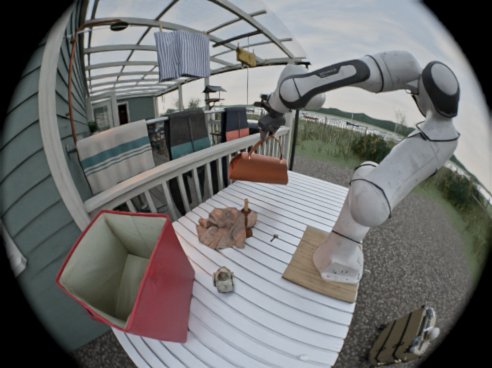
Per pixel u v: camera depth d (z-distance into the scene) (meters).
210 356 0.194
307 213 0.744
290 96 0.325
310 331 0.263
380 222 0.214
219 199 0.850
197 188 1.057
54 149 0.206
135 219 0.317
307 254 0.504
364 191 0.231
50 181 0.213
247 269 0.479
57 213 0.250
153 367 0.108
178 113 0.854
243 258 0.517
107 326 0.377
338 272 0.391
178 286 0.290
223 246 0.559
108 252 0.291
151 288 0.182
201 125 1.037
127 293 0.283
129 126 0.618
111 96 1.623
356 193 0.250
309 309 0.325
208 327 0.286
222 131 1.328
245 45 1.470
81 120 0.825
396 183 0.199
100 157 0.518
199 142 1.066
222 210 0.735
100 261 0.245
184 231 0.621
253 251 0.546
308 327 0.270
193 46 0.610
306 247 0.534
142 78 2.275
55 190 0.239
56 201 0.244
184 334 0.230
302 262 0.474
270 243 0.581
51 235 0.206
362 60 0.187
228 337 0.257
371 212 0.215
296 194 0.903
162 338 0.144
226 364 0.176
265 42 1.320
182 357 0.173
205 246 0.558
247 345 0.236
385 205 0.199
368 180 0.240
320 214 0.732
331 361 0.145
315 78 0.271
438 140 0.108
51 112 0.143
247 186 0.982
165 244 0.272
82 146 0.408
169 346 0.195
